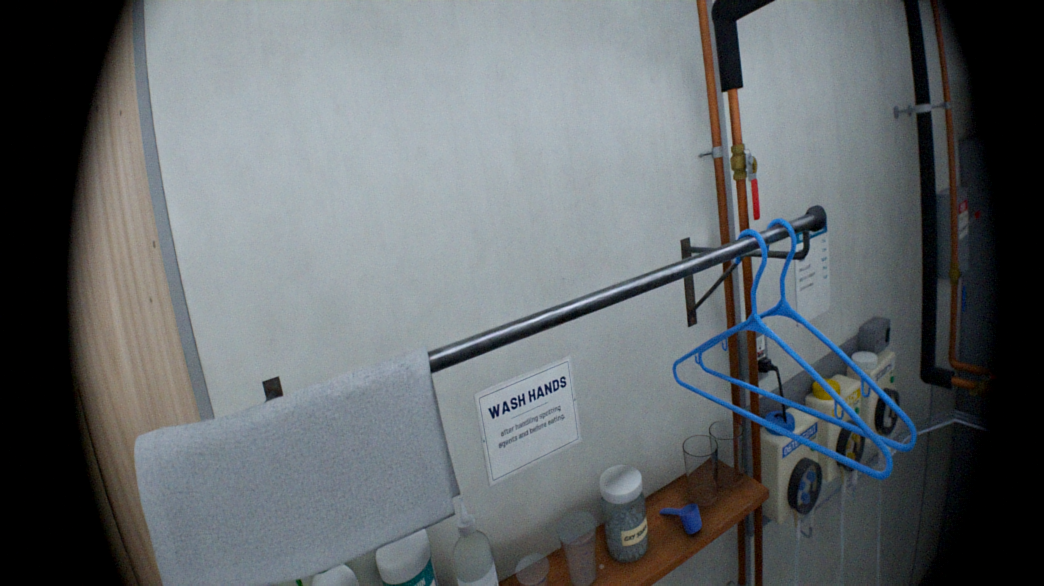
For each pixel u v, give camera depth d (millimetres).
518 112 759
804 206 1084
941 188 1448
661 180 892
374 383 404
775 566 1173
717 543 1058
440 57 698
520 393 802
